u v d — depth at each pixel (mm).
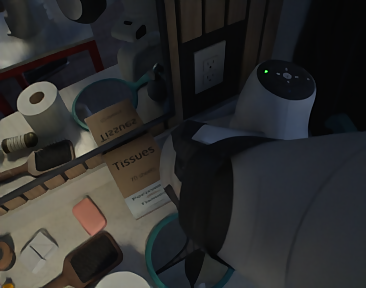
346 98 773
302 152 138
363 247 70
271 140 178
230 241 157
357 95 731
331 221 89
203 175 174
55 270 625
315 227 96
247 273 152
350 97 759
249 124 377
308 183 117
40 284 609
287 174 134
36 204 644
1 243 618
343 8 579
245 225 147
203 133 332
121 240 659
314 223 98
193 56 593
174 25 501
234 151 172
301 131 327
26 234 669
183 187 194
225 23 567
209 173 168
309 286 88
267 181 143
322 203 99
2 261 596
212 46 595
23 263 609
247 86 358
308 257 93
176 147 301
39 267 620
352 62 679
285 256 112
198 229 171
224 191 160
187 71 615
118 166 614
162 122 689
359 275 67
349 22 580
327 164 115
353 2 549
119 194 718
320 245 89
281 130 323
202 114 743
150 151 630
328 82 723
